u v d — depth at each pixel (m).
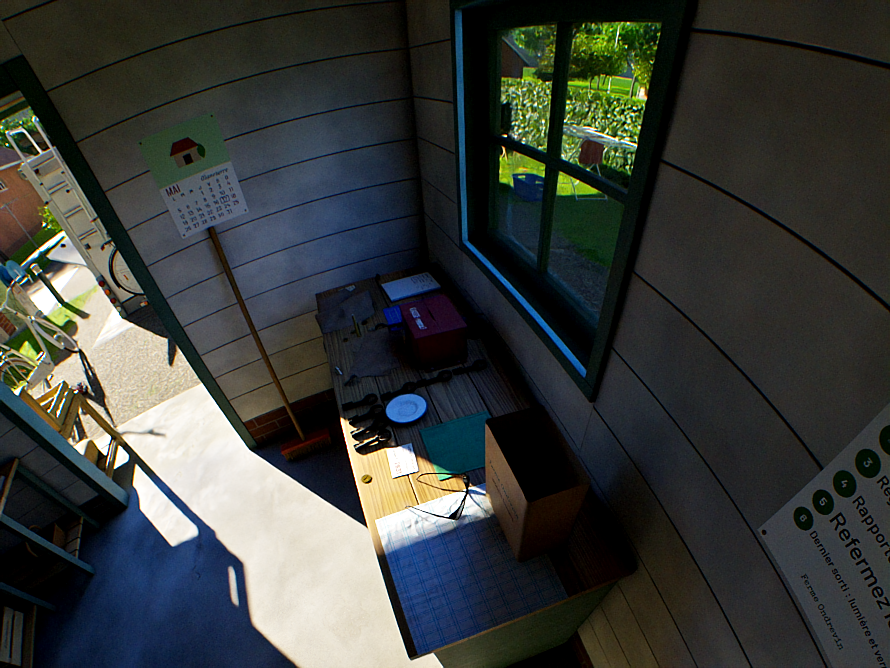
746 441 0.477
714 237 0.366
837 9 0.107
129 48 0.430
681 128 0.303
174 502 2.036
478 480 1.006
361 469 1.020
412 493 0.989
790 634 0.501
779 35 0.150
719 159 0.291
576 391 0.887
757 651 0.585
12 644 1.373
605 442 0.854
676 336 0.520
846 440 0.328
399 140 1.061
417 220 1.419
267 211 1.118
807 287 0.292
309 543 1.924
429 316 1.119
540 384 1.059
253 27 0.529
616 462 0.842
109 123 0.562
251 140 0.846
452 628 0.850
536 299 0.945
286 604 1.790
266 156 0.923
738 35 0.180
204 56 0.542
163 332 2.902
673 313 0.502
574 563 0.915
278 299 1.492
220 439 2.233
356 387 1.154
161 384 2.535
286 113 0.814
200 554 1.893
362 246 1.439
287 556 1.893
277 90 0.730
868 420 0.293
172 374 2.578
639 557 0.893
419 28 0.624
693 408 0.554
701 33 0.199
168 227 0.966
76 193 1.805
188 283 1.207
